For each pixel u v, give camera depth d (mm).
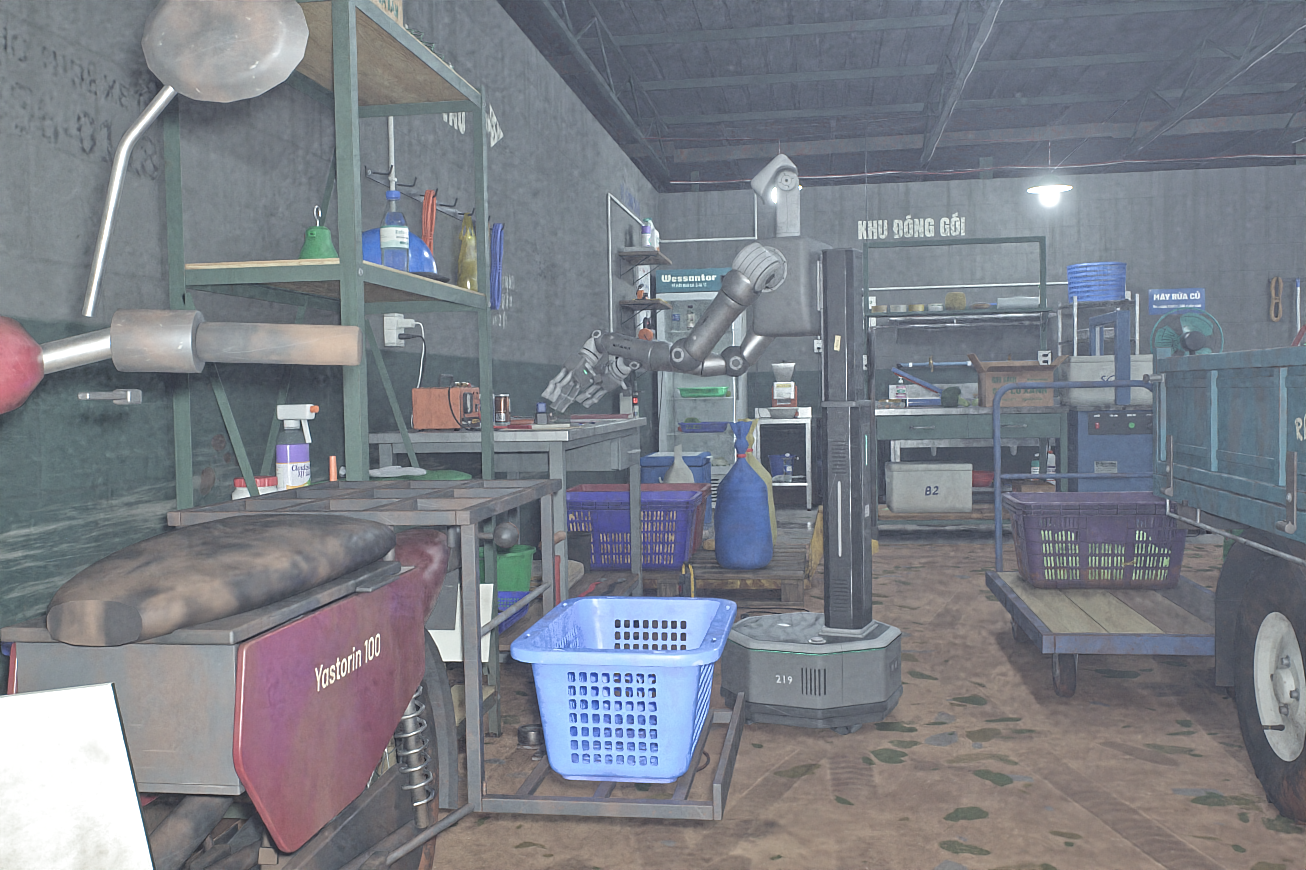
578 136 6543
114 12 2238
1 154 1924
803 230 9627
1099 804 2668
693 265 9772
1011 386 4550
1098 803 2675
